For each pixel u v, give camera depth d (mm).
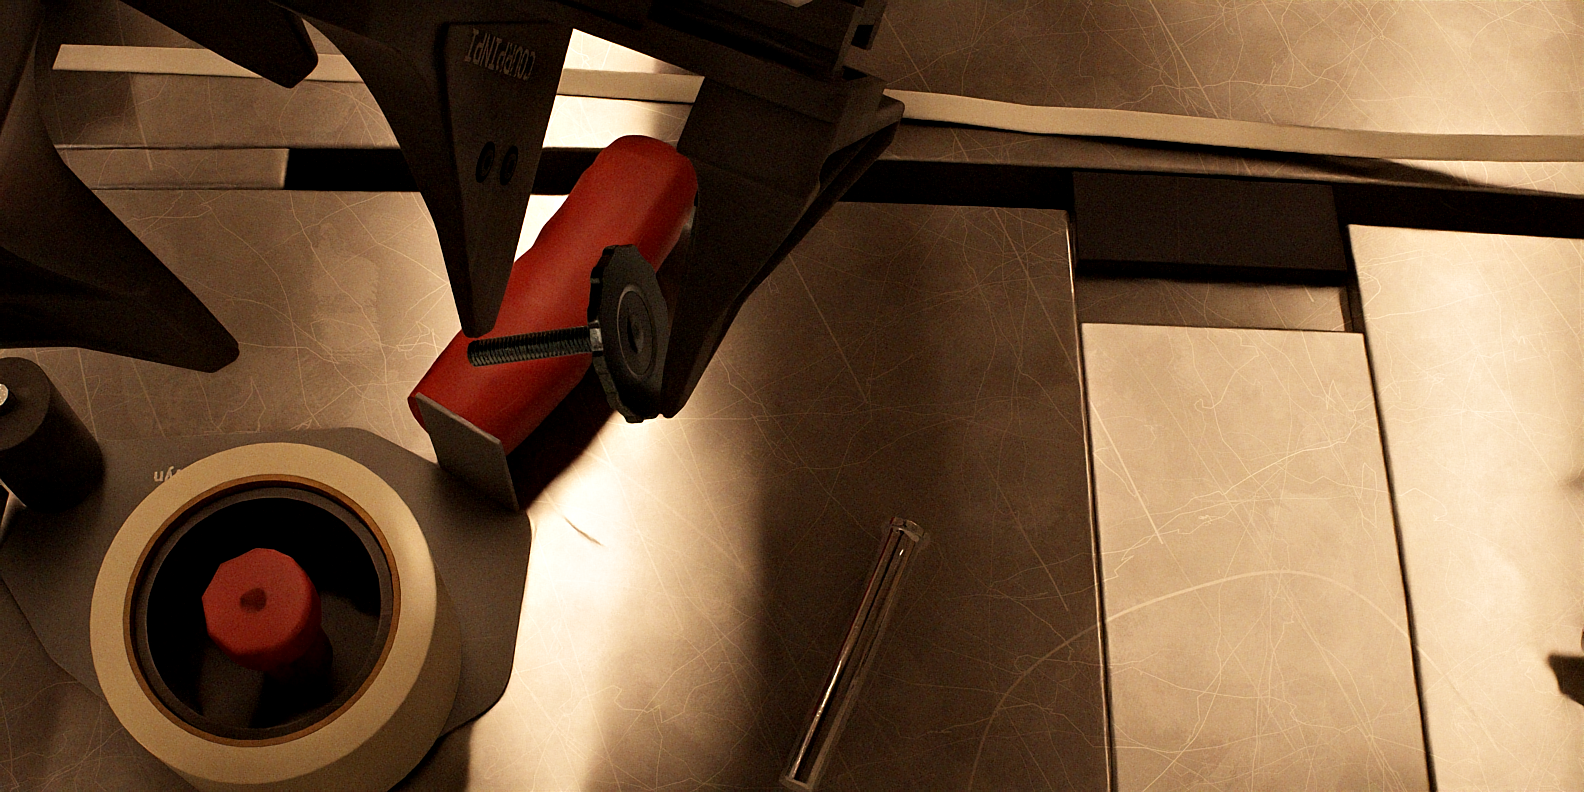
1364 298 549
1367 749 476
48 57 575
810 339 532
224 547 462
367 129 564
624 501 504
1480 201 579
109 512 493
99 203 232
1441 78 596
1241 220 562
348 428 509
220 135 561
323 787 424
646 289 343
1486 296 552
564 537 498
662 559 496
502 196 325
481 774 464
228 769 408
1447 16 611
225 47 302
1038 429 521
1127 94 583
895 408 522
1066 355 533
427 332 528
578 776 465
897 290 542
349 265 538
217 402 514
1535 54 605
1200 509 510
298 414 513
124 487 497
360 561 476
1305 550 505
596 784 464
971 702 479
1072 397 527
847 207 556
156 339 272
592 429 515
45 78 571
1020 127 573
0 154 185
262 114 565
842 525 503
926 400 524
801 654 484
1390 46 601
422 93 272
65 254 222
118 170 553
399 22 248
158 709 414
